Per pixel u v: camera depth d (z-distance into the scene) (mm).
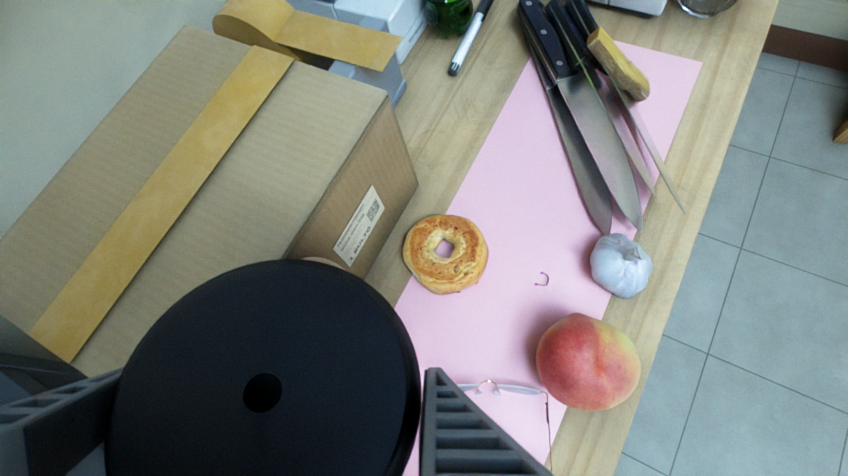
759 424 1116
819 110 1410
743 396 1144
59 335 328
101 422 119
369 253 470
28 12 410
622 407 405
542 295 452
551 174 502
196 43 433
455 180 517
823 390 1124
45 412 103
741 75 516
